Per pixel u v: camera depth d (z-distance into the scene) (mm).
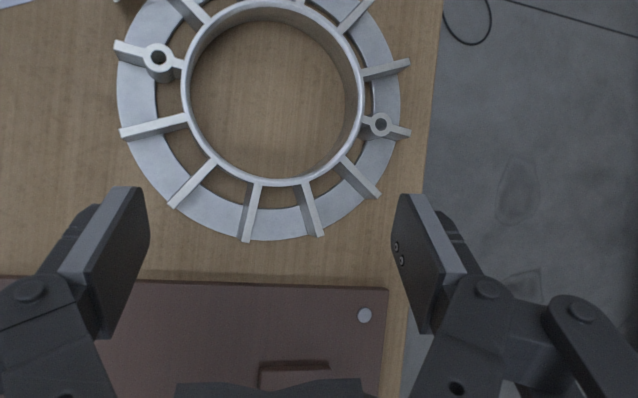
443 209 1182
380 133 221
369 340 241
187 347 211
